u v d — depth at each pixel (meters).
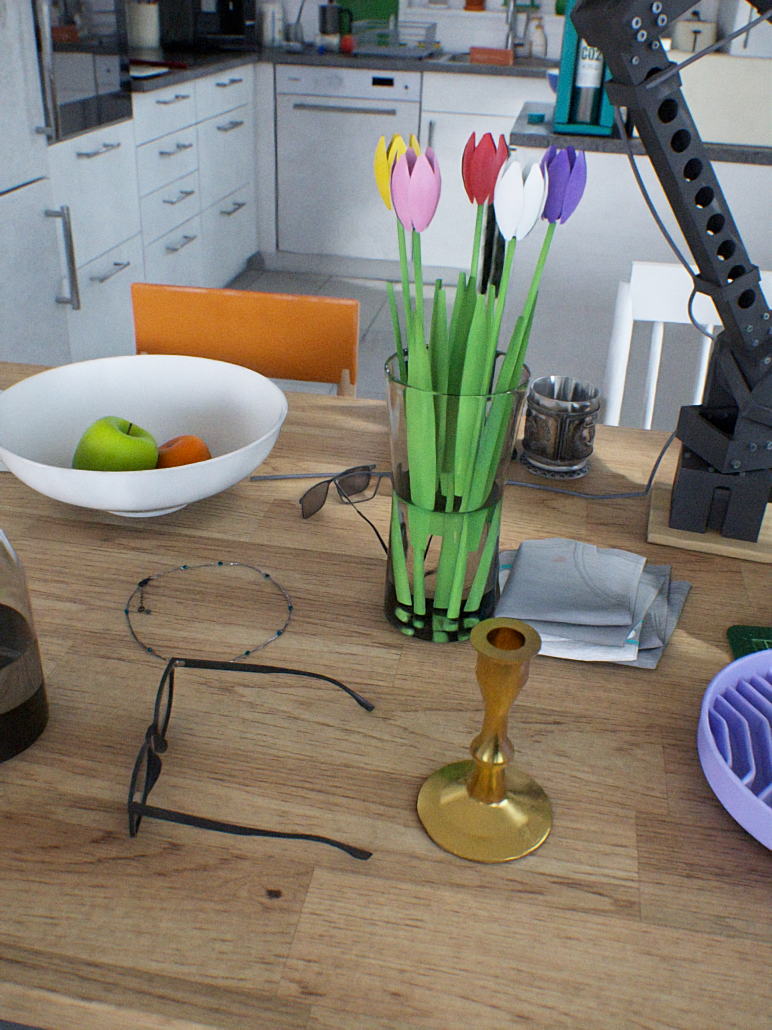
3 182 2.208
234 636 0.799
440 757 0.686
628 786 0.668
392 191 0.630
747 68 2.134
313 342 1.437
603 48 0.733
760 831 0.611
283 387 3.207
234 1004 0.517
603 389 1.417
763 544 0.941
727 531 0.946
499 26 4.211
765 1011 0.523
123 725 0.702
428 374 0.695
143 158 3.016
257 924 0.561
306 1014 0.513
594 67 2.187
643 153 2.201
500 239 2.569
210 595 0.849
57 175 2.511
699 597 0.876
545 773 0.676
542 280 2.390
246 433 1.031
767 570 0.920
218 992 0.522
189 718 0.711
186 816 0.575
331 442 1.127
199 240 3.586
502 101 3.828
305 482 1.038
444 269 4.256
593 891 0.590
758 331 0.873
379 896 0.581
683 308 1.358
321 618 0.826
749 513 0.931
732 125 2.195
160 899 0.573
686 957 0.552
